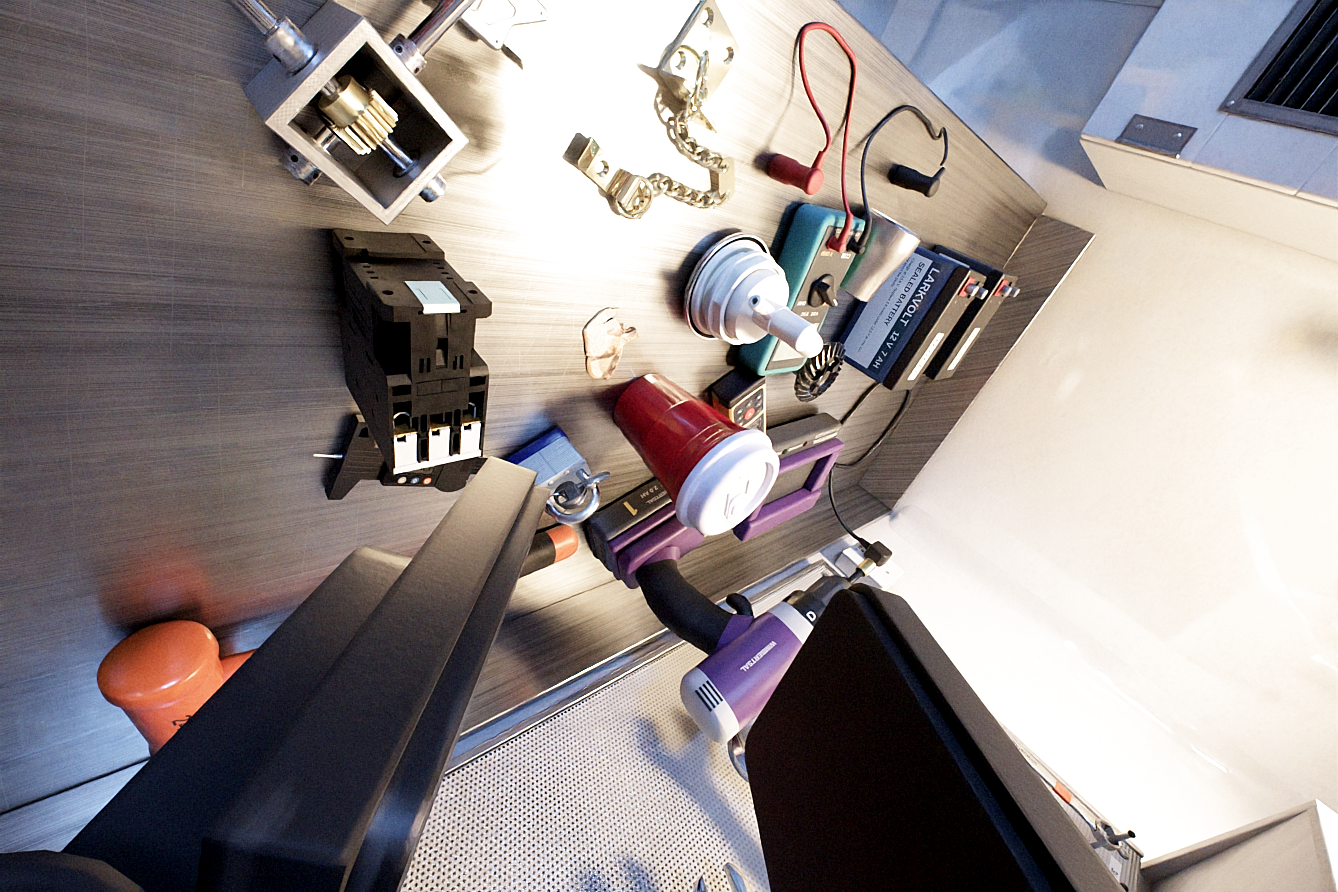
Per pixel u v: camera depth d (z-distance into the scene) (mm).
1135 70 535
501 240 298
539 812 414
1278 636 699
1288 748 702
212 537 294
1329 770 676
